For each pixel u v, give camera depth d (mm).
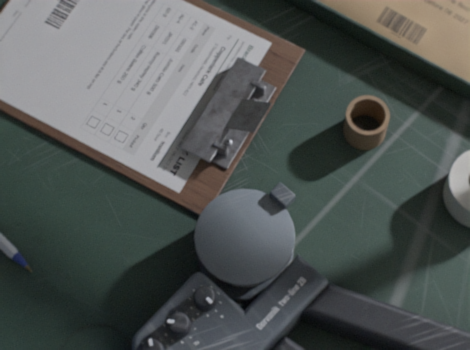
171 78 774
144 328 661
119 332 699
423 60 756
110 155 749
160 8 799
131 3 802
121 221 732
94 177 746
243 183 741
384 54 781
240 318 662
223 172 742
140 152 750
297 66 779
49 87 774
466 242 718
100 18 797
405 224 725
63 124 761
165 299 708
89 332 700
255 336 657
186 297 668
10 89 774
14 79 777
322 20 794
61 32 793
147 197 739
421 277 709
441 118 758
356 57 781
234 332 658
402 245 719
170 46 785
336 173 742
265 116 760
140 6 801
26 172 749
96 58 783
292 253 715
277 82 770
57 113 765
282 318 661
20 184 746
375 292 705
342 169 743
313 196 736
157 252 722
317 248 719
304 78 775
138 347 656
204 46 784
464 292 704
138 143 753
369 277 710
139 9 799
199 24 793
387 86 770
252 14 799
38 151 756
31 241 728
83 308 707
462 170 711
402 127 756
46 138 760
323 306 667
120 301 708
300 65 779
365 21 1295
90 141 754
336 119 760
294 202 734
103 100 768
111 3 802
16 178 748
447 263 713
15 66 782
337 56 782
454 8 1288
